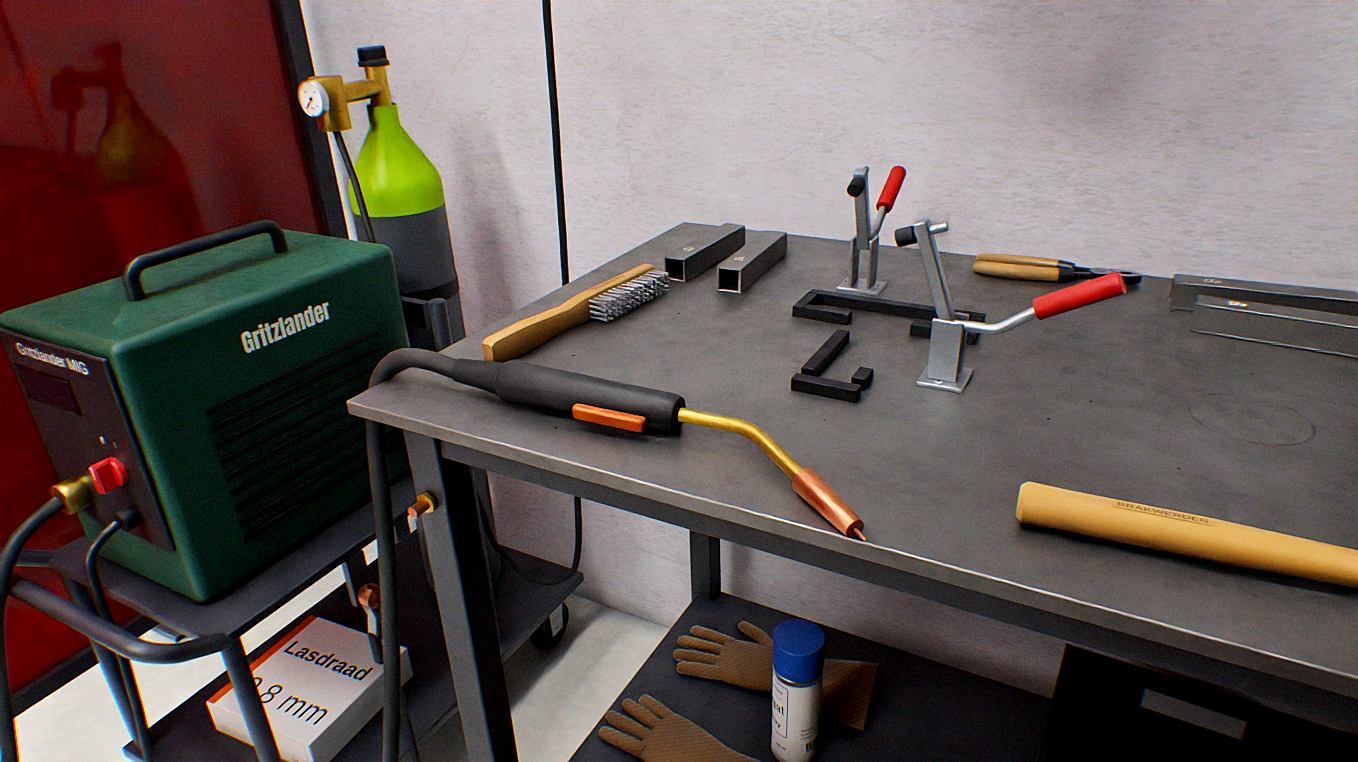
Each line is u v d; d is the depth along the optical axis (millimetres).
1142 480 609
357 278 1126
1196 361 781
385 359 784
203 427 972
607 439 686
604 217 1379
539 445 680
